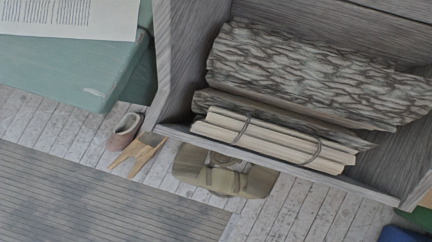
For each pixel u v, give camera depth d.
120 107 0.636
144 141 0.581
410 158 0.238
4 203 0.617
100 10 0.177
